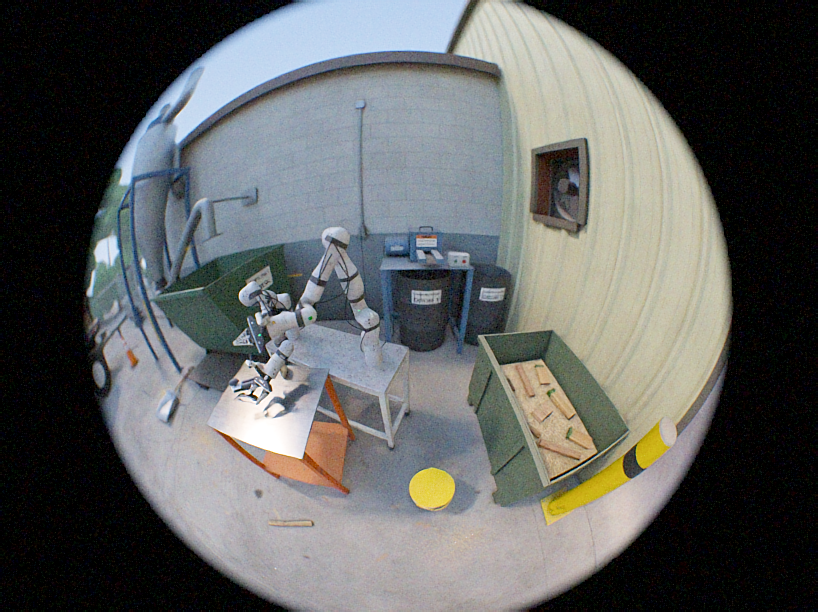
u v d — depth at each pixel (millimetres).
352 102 1526
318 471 664
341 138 1775
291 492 863
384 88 1447
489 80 1313
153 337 2041
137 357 1317
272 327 627
